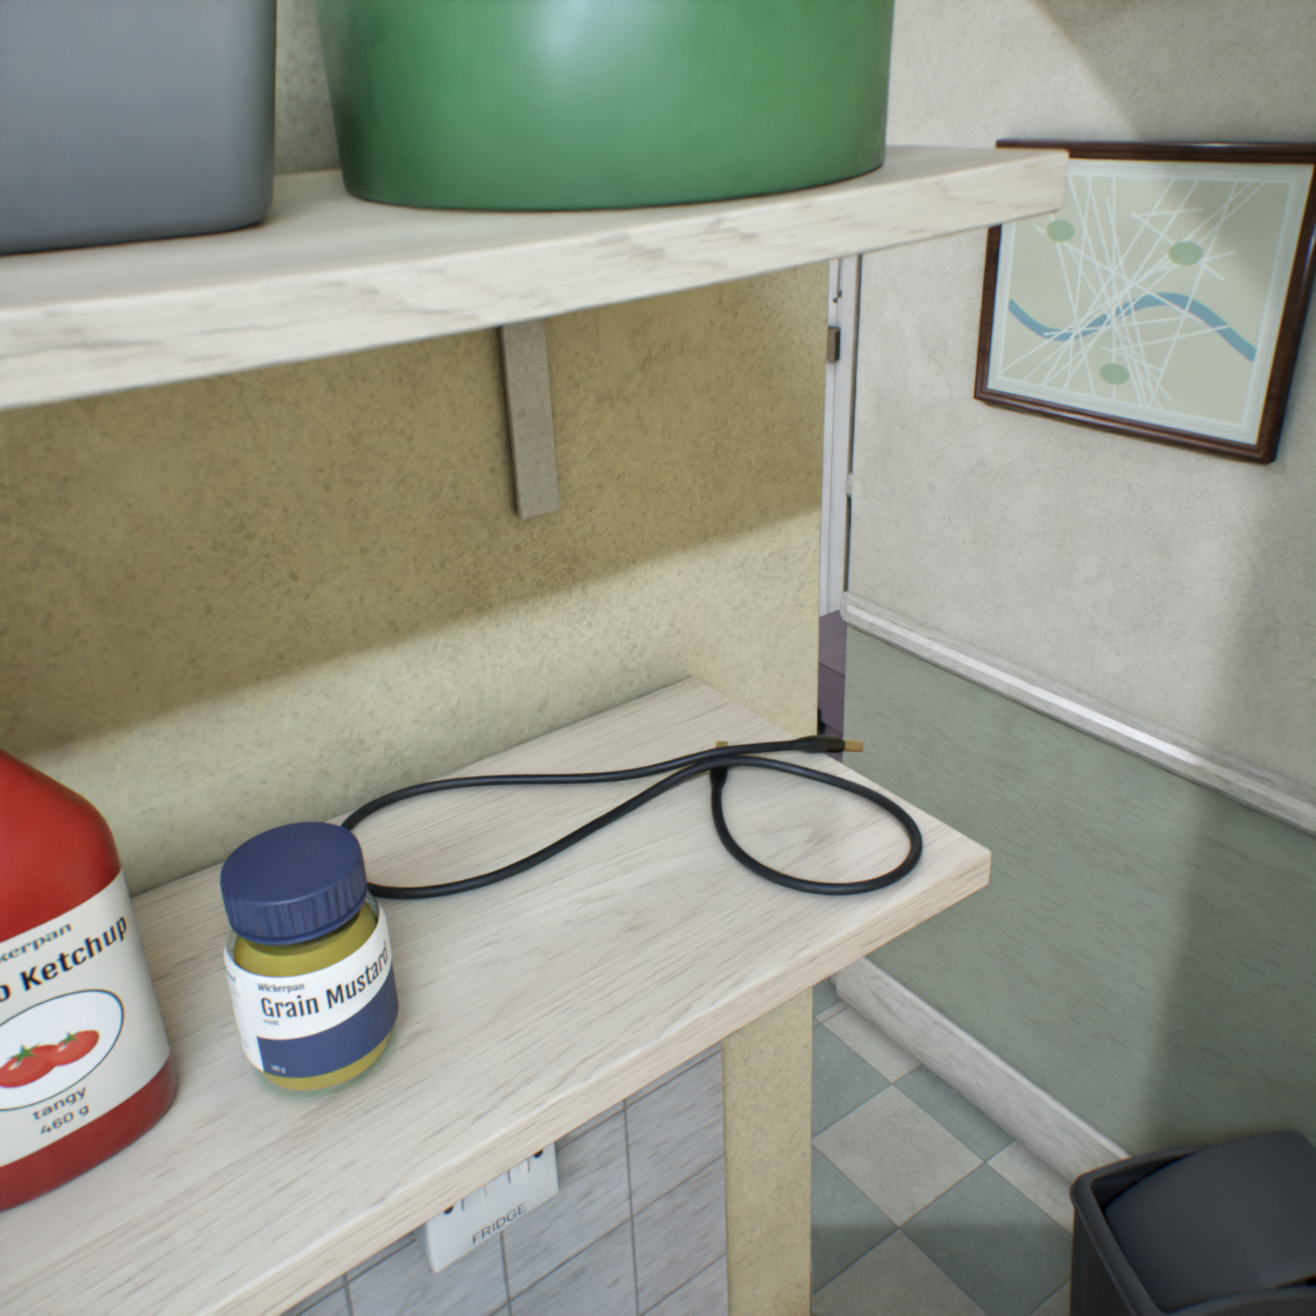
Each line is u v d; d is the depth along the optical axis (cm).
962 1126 241.1
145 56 33.0
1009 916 223.5
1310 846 172.3
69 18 31.6
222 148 35.2
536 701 69.0
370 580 60.3
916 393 204.6
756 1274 103.2
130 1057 44.1
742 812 61.8
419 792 64.3
